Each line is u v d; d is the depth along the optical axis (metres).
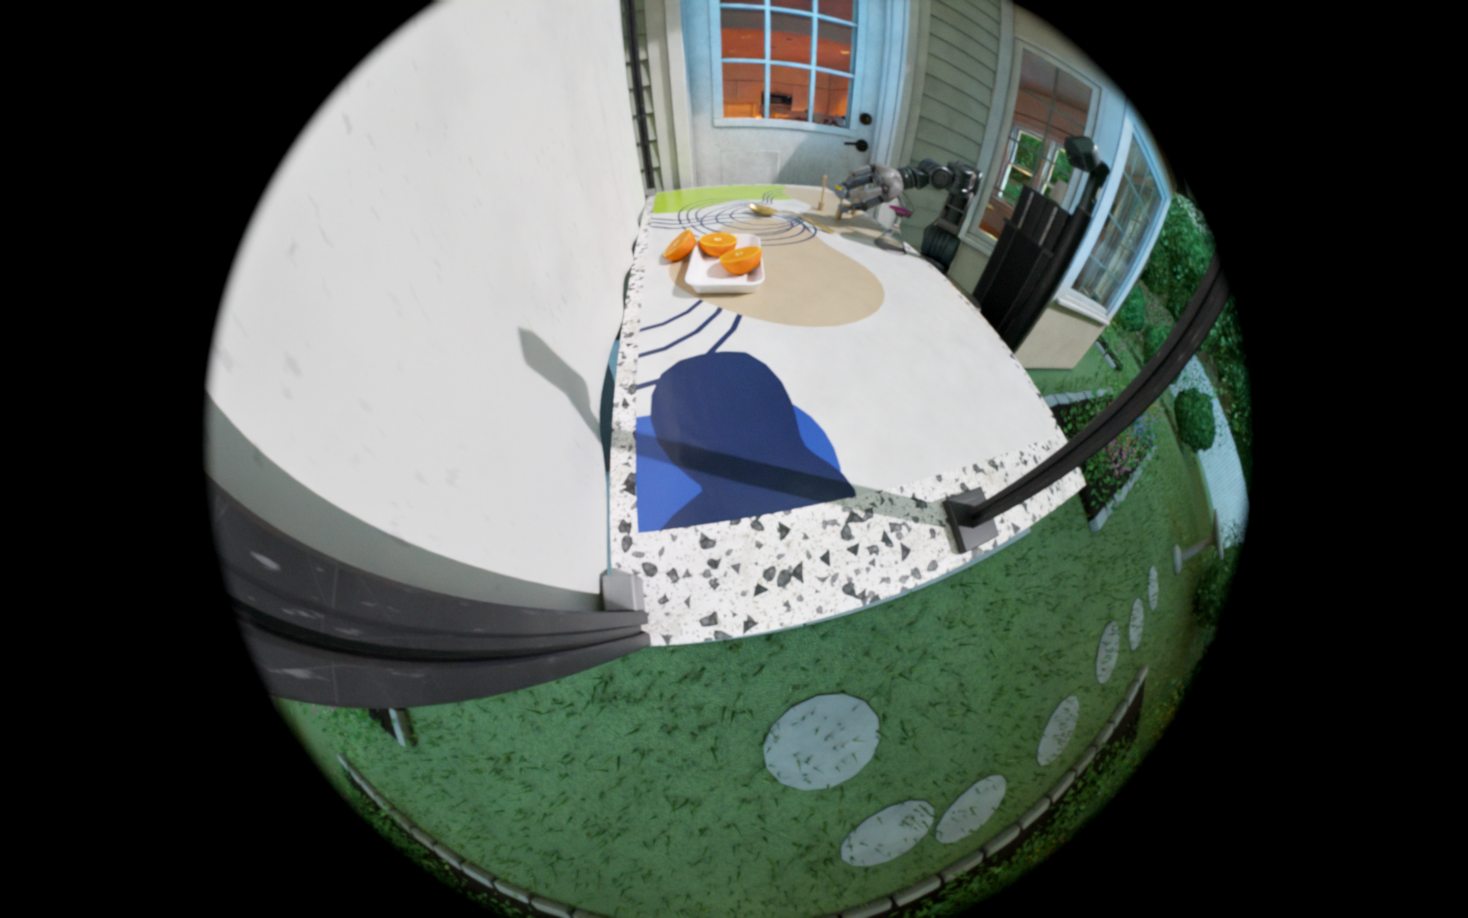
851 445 0.298
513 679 0.058
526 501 0.143
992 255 0.609
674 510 0.268
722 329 0.392
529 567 0.132
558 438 0.197
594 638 0.133
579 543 0.199
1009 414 0.316
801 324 0.397
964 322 0.422
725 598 0.228
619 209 0.412
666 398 0.333
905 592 0.856
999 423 0.308
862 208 0.566
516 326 0.155
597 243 0.302
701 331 0.391
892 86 0.498
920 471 0.279
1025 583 0.749
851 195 0.524
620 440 0.308
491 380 0.123
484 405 0.116
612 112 0.323
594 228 0.287
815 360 0.360
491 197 0.111
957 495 0.252
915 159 0.764
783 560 0.244
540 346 0.193
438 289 0.079
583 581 0.192
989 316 0.711
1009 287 0.587
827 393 0.333
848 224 0.636
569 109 0.158
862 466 0.285
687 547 0.251
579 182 0.226
